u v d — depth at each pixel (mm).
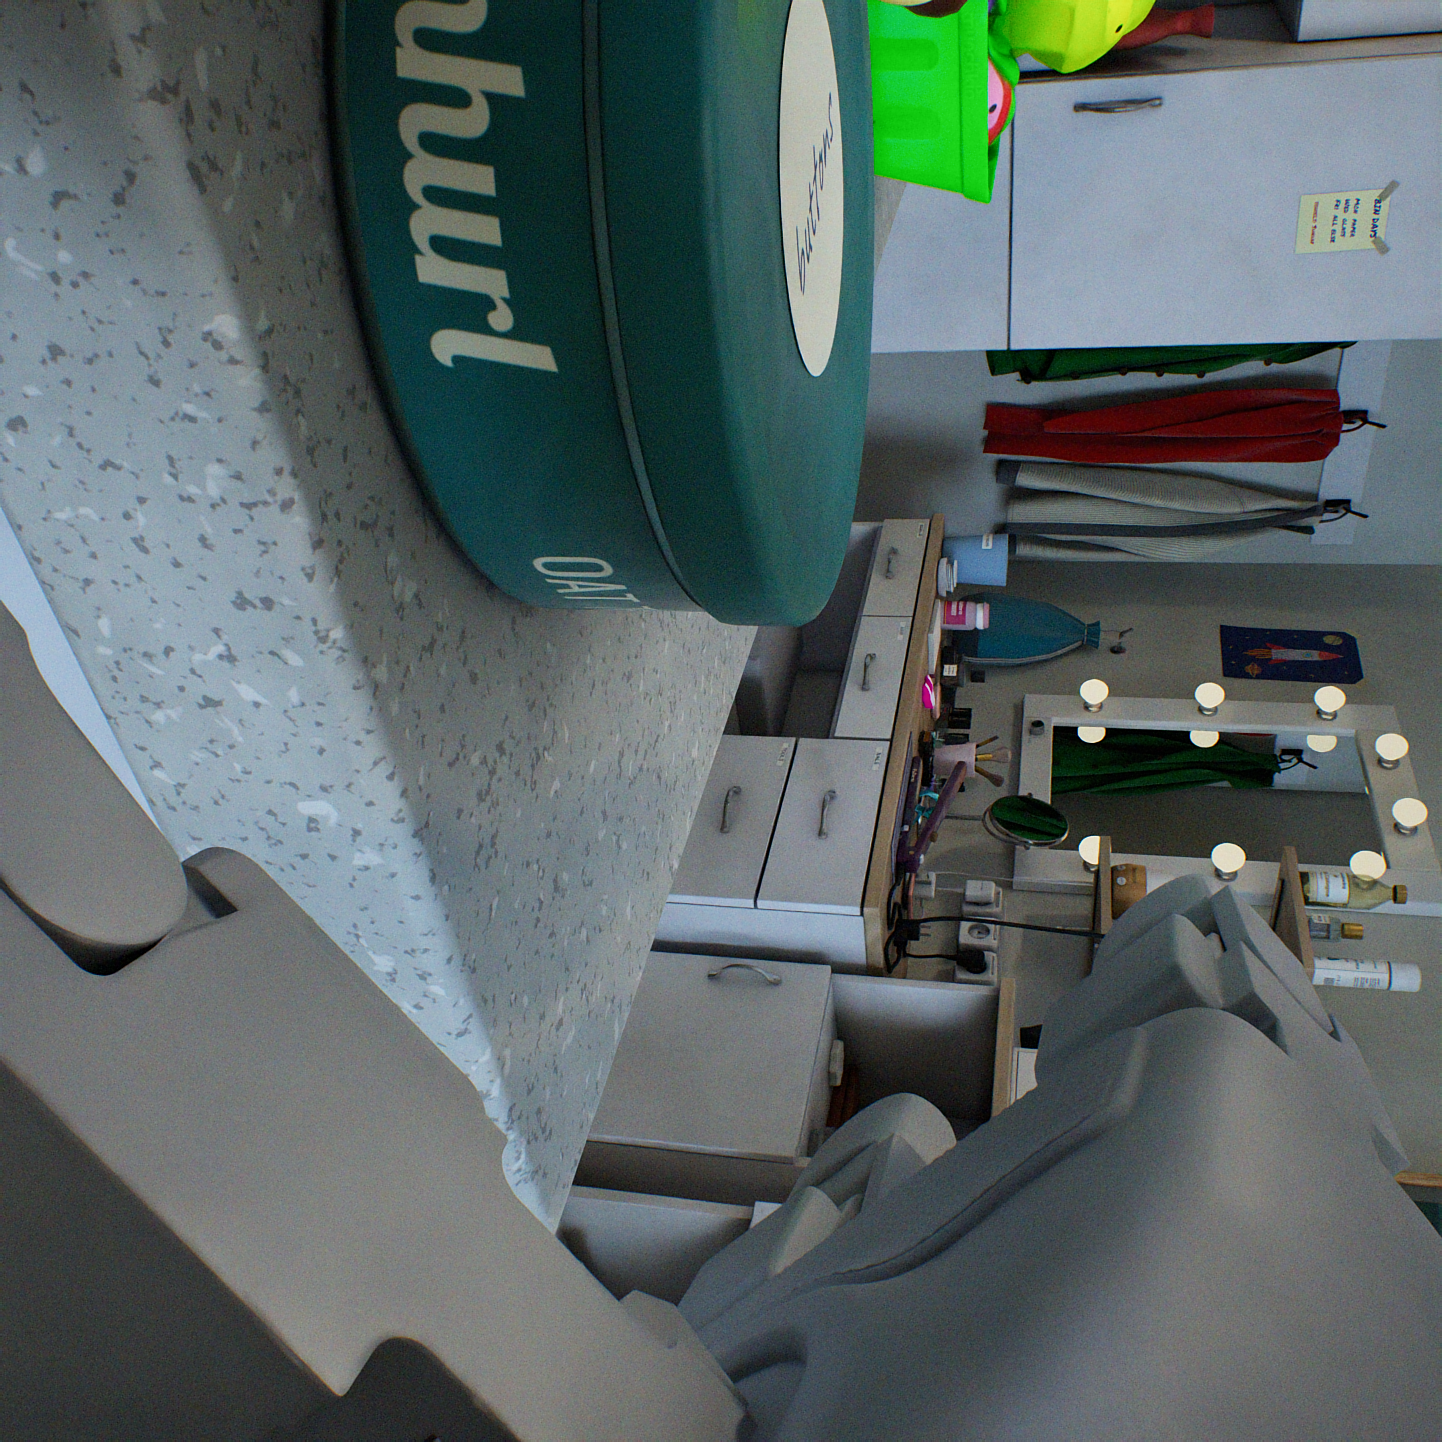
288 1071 69
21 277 133
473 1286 69
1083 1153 87
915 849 2213
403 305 152
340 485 154
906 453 3511
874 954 2108
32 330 137
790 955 2153
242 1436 60
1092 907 2522
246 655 159
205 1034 67
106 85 119
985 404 3384
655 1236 1832
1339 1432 70
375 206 147
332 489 153
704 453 154
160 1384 60
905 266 2683
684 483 158
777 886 2111
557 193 142
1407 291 2522
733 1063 1972
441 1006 195
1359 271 2517
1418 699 2997
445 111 142
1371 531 3385
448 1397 64
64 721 75
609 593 189
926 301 2718
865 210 242
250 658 159
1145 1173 81
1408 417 3190
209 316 132
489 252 146
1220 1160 83
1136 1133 86
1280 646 3204
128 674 165
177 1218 58
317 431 149
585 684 239
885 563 2836
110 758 206
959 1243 86
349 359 155
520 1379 67
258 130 136
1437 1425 75
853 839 2176
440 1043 200
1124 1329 69
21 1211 59
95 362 138
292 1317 59
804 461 195
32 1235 59
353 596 158
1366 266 2509
